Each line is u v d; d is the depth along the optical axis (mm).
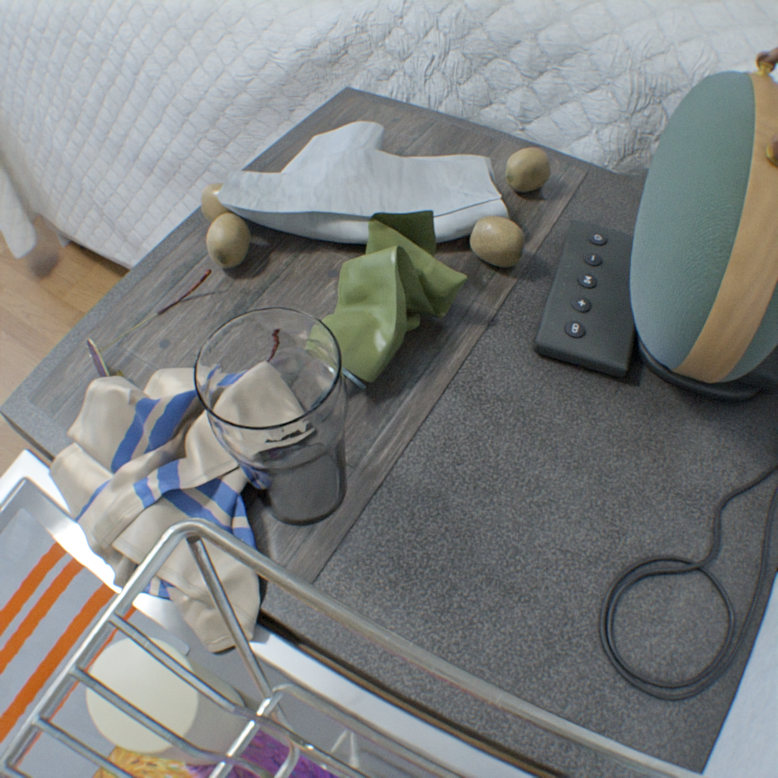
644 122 669
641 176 730
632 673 398
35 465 511
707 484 481
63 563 462
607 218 656
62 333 1770
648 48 609
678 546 453
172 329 574
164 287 605
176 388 527
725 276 371
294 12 821
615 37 620
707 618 419
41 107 1306
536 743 377
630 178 698
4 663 409
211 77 947
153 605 449
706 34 583
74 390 538
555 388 535
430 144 727
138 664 314
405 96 826
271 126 995
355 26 775
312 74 862
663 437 506
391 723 400
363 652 416
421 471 494
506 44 689
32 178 1652
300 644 455
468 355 555
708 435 506
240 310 585
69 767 367
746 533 455
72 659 151
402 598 438
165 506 454
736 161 353
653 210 426
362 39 786
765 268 358
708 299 386
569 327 541
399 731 397
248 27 859
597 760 367
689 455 496
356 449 504
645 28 604
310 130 749
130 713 156
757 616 416
